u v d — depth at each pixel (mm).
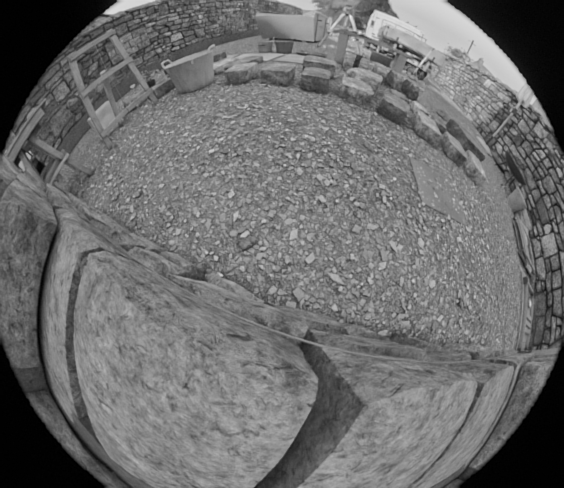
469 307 406
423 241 491
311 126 636
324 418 92
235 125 636
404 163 595
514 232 577
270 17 1152
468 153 613
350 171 557
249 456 51
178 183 537
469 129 1143
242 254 466
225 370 72
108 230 239
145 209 506
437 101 1239
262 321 194
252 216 499
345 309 429
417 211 529
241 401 67
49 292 64
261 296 438
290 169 549
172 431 52
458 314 408
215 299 201
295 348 155
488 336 355
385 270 460
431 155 652
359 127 661
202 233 483
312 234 485
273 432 60
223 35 1858
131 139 665
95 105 800
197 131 632
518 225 504
